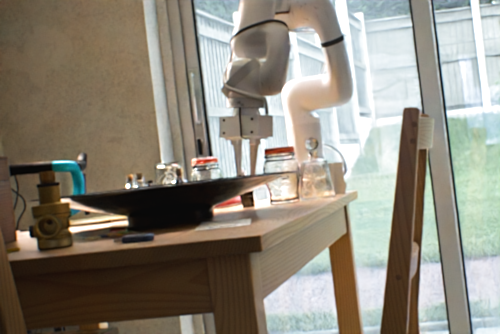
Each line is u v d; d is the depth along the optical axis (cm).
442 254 289.6
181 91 304.8
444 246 289.5
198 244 116.9
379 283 503.1
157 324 294.6
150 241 125.9
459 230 293.3
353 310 225.3
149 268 120.6
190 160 304.5
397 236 147.2
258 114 194.2
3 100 304.1
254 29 200.0
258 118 194.1
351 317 225.4
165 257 117.5
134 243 125.5
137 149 295.3
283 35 199.5
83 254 118.8
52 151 301.0
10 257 125.4
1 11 303.9
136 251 117.9
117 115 296.3
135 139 295.3
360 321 225.8
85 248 126.7
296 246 155.4
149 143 294.4
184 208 165.0
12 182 303.9
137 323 295.9
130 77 295.3
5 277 99.0
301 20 211.0
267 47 199.0
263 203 212.1
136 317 120.9
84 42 298.3
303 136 217.8
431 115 289.8
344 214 224.2
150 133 294.3
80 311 121.8
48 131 301.1
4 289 98.6
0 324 98.1
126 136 295.9
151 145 294.3
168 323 294.0
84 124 298.7
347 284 225.5
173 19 305.0
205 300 119.7
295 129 218.3
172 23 305.1
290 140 219.6
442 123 289.1
